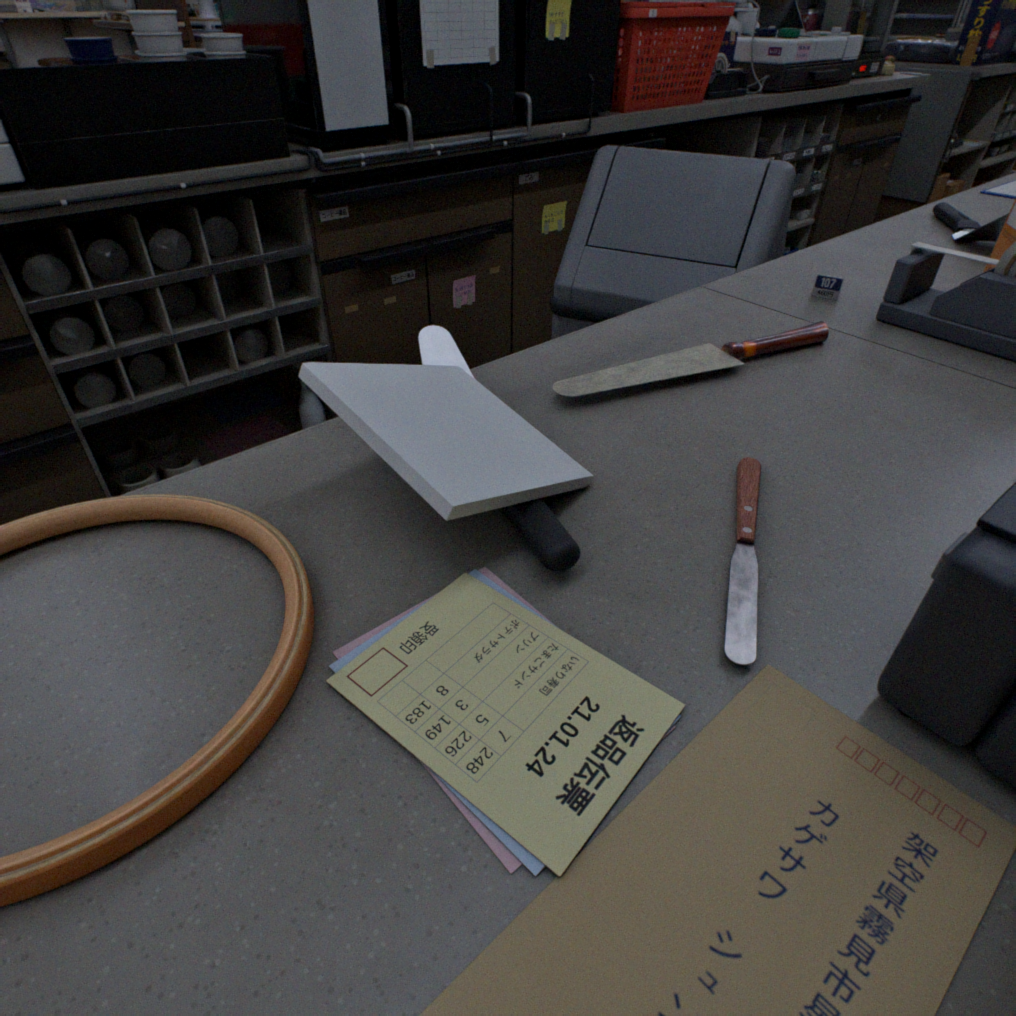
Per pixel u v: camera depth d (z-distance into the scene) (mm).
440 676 339
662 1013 229
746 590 385
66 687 337
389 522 443
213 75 1192
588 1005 230
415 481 371
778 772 300
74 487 1393
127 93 1125
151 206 1283
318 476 485
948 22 6305
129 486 1560
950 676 288
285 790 293
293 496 466
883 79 2664
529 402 575
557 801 287
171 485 476
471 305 1855
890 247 935
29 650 356
